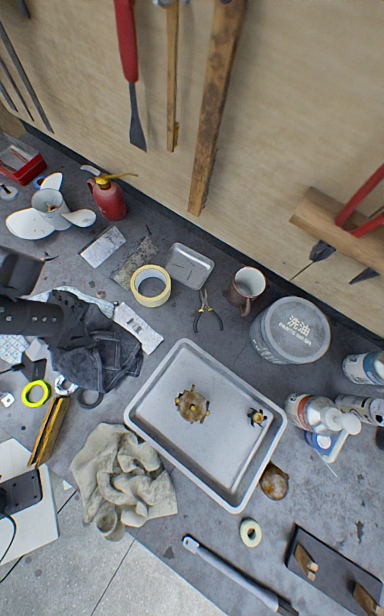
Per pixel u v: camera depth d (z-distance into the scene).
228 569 0.412
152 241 0.633
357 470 0.491
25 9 0.357
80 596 1.002
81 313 0.389
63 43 0.371
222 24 0.217
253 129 0.311
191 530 0.436
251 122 0.306
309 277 0.484
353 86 0.226
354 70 0.217
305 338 0.475
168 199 0.546
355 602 0.412
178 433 0.484
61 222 0.595
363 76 0.217
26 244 0.600
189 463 0.461
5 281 0.280
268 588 0.418
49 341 0.374
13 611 0.972
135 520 0.405
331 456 0.348
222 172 0.396
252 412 0.504
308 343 0.472
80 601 0.997
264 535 0.442
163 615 1.004
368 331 0.557
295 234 0.414
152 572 1.046
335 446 0.355
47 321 0.345
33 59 0.434
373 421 0.432
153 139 0.424
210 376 0.527
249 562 0.428
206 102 0.279
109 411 0.490
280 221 0.410
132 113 0.364
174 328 0.559
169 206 0.566
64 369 0.464
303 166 0.313
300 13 0.208
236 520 0.447
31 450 0.457
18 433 0.464
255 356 0.553
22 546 0.482
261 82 0.265
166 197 0.544
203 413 0.463
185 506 0.447
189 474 0.435
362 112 0.237
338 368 0.559
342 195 0.314
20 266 0.288
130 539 1.078
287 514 0.456
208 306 0.576
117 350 0.494
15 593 0.989
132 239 0.630
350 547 0.447
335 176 0.300
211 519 0.444
